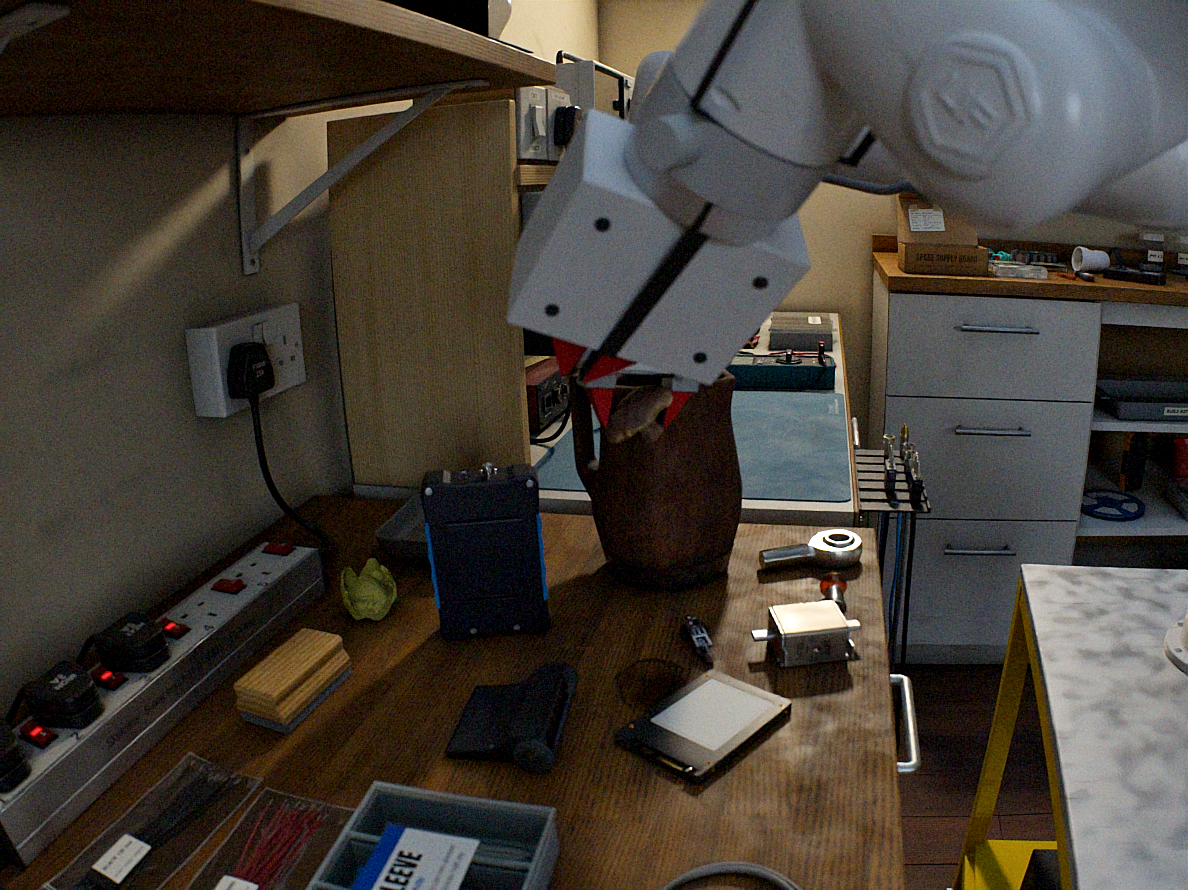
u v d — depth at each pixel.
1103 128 0.195
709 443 0.682
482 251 0.864
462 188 0.849
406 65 0.579
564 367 0.410
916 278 1.567
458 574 0.611
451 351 0.900
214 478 0.747
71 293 0.543
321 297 0.936
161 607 0.644
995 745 0.964
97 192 0.560
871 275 2.124
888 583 1.752
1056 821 0.550
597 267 0.333
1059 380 1.578
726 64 0.265
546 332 0.360
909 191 0.518
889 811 0.432
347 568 0.660
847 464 1.010
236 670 0.561
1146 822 0.489
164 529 0.670
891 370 1.631
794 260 0.336
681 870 0.395
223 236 0.743
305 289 0.901
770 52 0.256
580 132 0.330
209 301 0.730
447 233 0.865
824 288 2.153
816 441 1.100
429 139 0.840
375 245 0.881
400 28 0.468
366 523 0.850
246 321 0.737
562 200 0.321
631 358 0.376
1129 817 0.498
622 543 0.698
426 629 0.641
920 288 1.571
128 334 0.617
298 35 0.415
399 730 0.509
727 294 0.349
